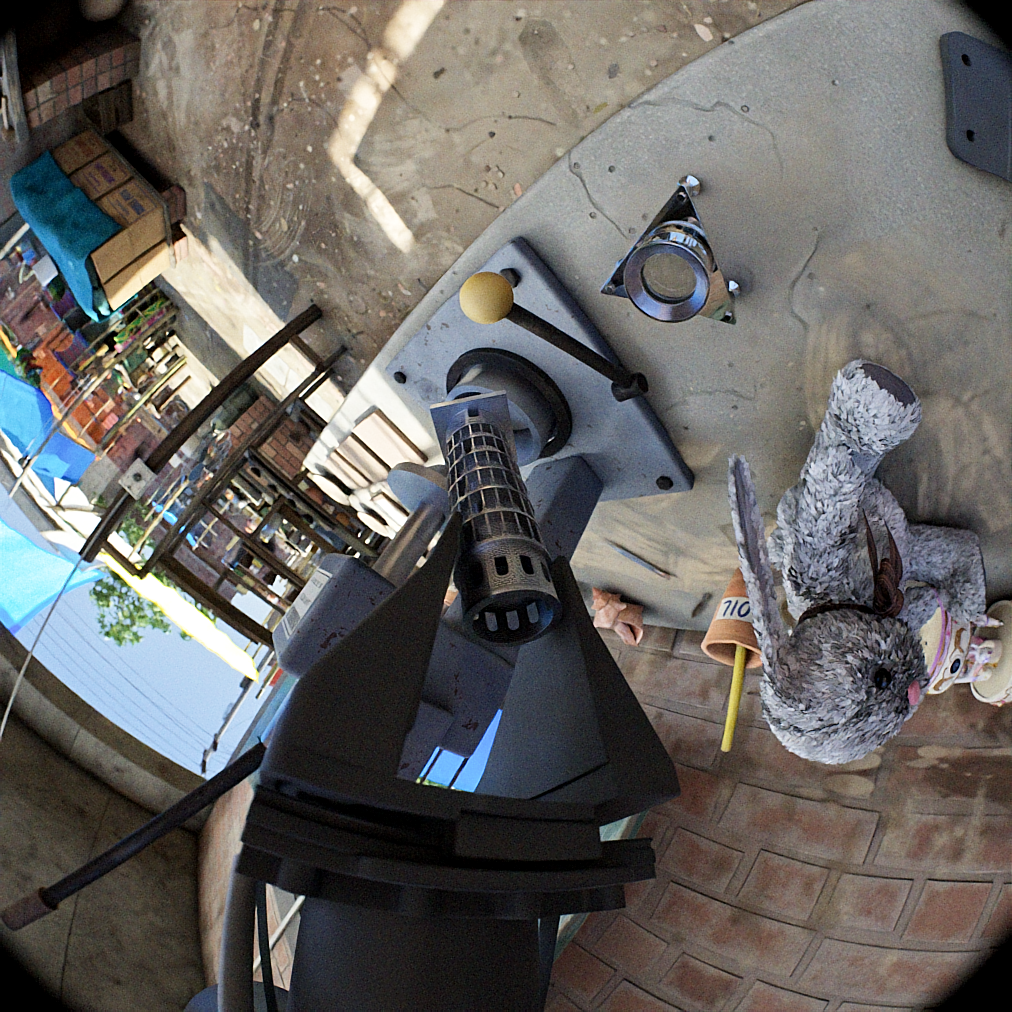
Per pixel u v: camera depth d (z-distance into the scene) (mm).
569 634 99
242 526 8140
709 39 339
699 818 374
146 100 753
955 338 106
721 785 389
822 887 185
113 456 6199
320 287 1605
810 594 186
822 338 169
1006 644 135
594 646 94
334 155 958
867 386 128
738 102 98
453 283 285
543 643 109
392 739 52
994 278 66
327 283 1561
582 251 214
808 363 187
